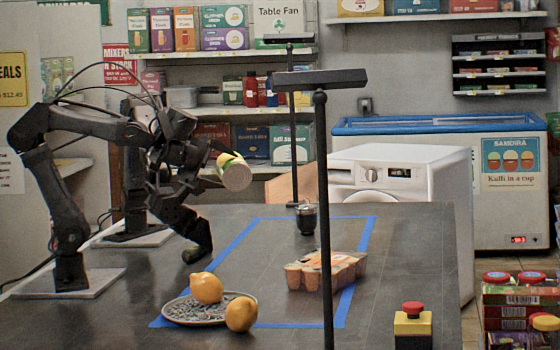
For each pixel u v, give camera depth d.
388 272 2.089
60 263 2.039
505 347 2.814
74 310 1.886
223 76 5.805
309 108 5.518
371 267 2.137
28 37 3.508
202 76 5.938
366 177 4.124
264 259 2.244
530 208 5.202
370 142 4.721
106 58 5.994
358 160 4.145
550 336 3.113
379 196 4.090
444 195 4.136
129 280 2.097
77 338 1.713
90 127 2.023
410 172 4.019
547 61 5.788
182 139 2.054
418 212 2.730
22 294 1.979
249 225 2.631
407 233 2.465
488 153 5.197
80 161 4.128
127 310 1.873
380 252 2.273
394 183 4.063
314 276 1.945
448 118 5.762
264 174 5.954
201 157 2.101
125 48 5.980
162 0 5.921
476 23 5.804
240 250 2.342
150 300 1.937
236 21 5.546
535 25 5.777
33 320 1.829
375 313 1.799
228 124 5.900
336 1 5.860
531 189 5.193
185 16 5.555
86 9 4.197
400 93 5.872
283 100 5.720
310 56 5.876
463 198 4.352
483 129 5.186
